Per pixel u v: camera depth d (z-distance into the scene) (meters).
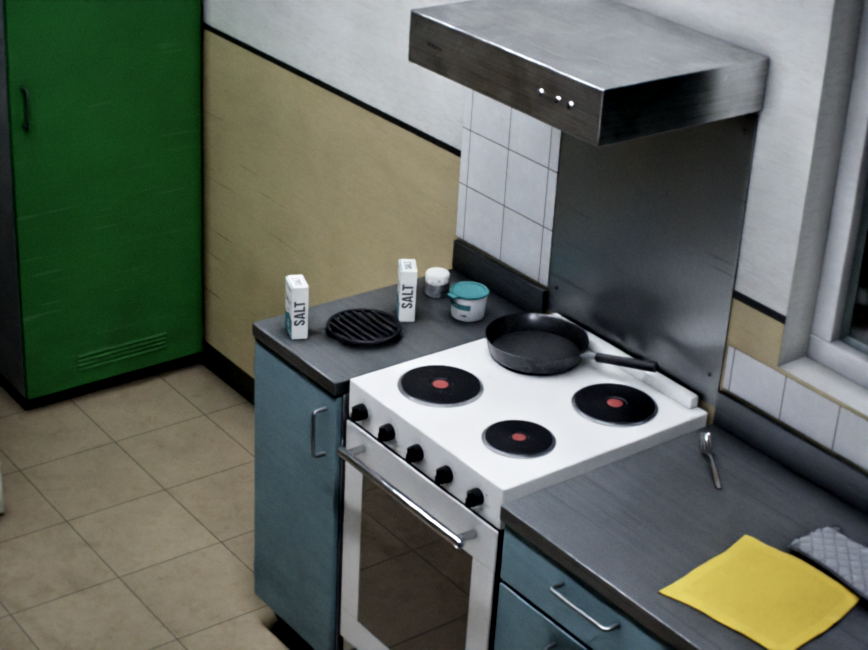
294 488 3.971
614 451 3.470
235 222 5.204
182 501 4.856
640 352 3.769
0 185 4.975
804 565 3.118
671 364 3.693
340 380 3.698
